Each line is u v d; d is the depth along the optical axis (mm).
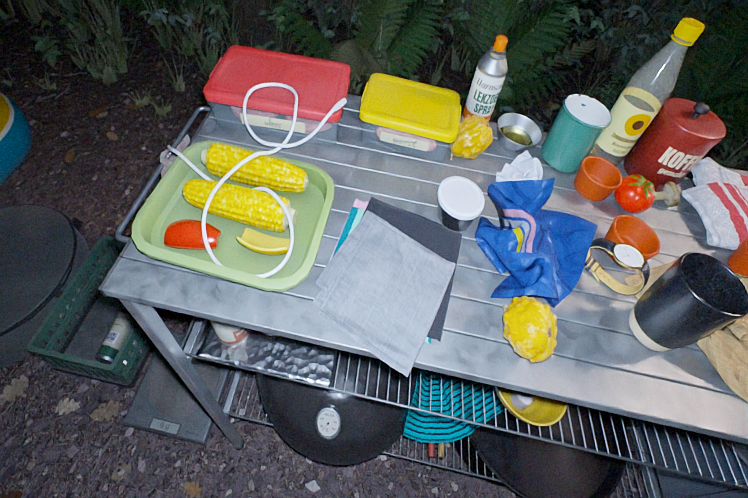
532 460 910
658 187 627
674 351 468
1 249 1240
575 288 511
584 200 612
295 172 534
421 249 499
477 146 607
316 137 649
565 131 606
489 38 2297
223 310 451
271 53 667
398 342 440
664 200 622
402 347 437
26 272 1196
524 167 630
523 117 675
